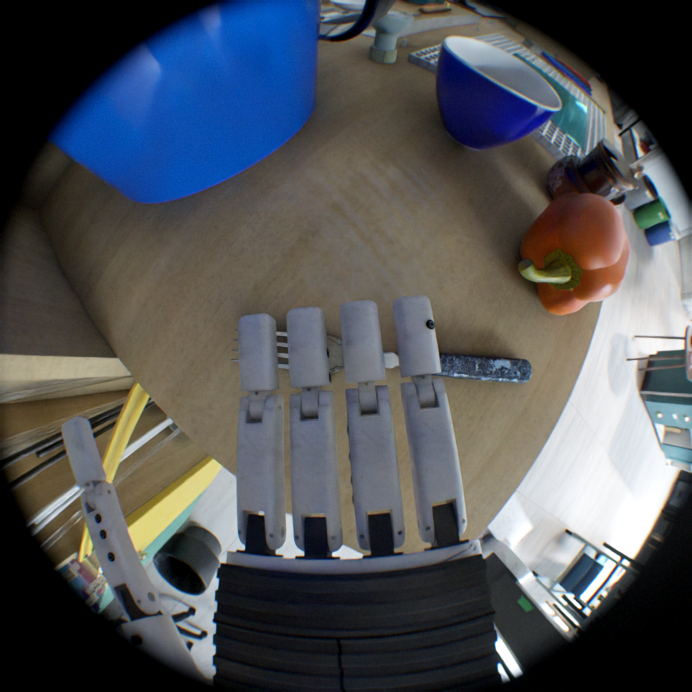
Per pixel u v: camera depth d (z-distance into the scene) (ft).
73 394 1.124
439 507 0.213
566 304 0.405
